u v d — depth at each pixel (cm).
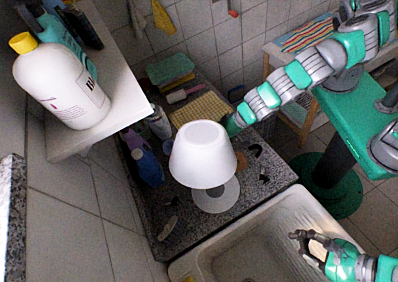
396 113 86.2
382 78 181.0
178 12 110.5
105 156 74.1
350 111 90.8
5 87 41.7
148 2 100.8
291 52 140.6
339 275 41.9
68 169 46.4
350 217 144.0
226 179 54.2
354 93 95.7
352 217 143.8
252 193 77.9
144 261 58.2
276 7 137.5
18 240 23.2
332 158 117.2
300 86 51.7
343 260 42.4
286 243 83.2
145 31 109.2
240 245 95.9
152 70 113.9
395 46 126.8
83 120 40.8
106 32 66.3
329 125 186.8
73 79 35.8
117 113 43.8
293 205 78.4
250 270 89.8
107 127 42.0
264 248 92.8
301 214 75.5
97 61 57.3
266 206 74.4
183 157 51.1
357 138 83.5
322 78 50.4
